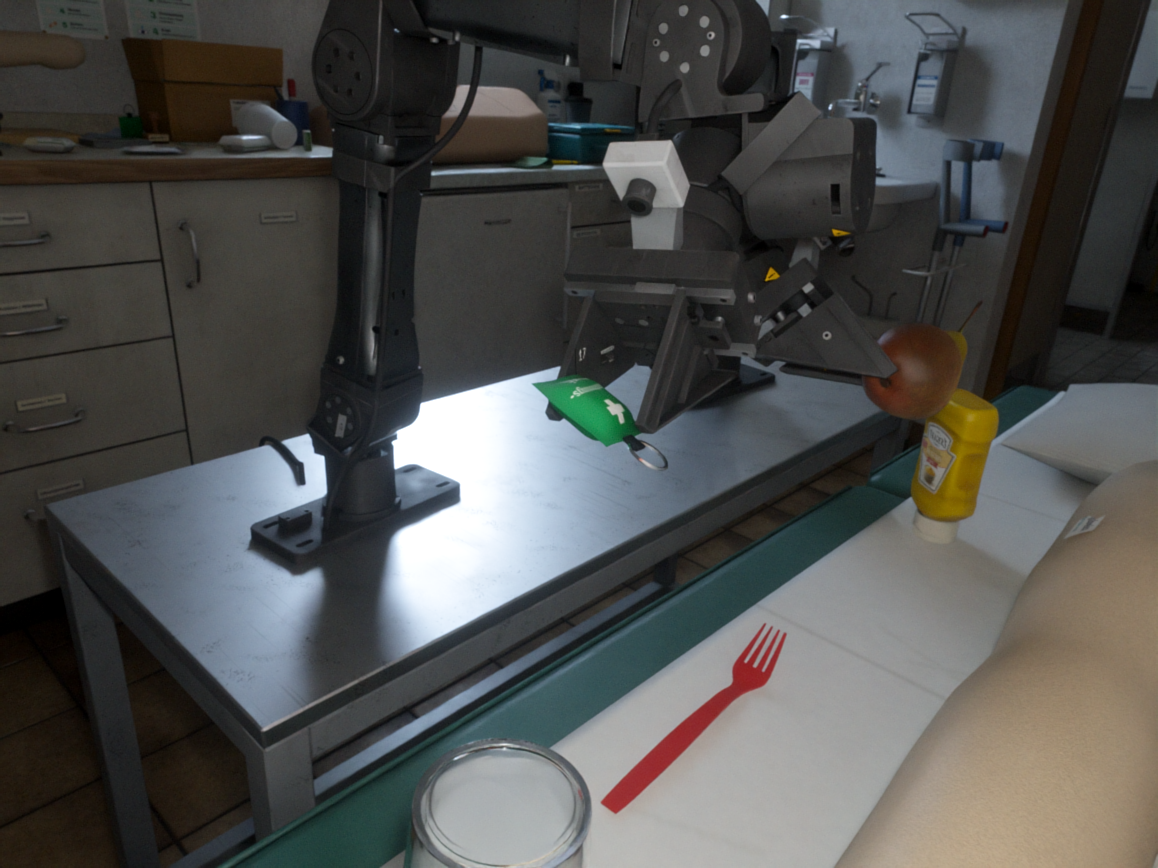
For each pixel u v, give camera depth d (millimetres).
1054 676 463
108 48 1901
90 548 700
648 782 519
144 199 1555
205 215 1641
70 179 1445
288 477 840
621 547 750
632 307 459
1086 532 614
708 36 451
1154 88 3863
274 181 1720
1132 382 3638
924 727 585
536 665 1349
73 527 730
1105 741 424
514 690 607
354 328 671
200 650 585
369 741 1451
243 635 602
